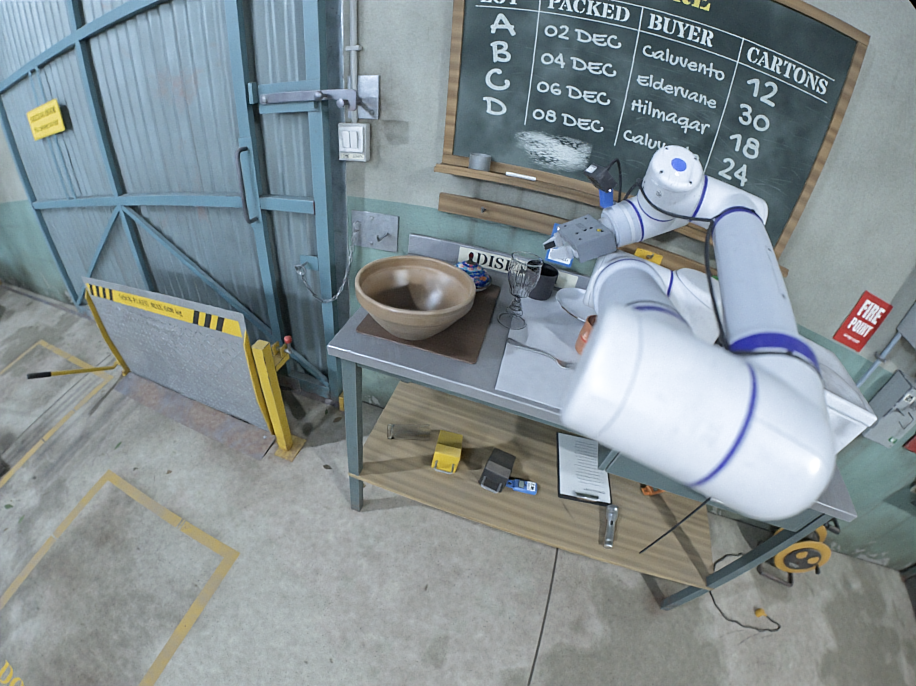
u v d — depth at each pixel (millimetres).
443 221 1159
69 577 1222
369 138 1049
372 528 1464
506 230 1087
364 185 1179
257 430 1802
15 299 3038
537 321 962
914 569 773
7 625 1022
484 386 786
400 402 1561
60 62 1121
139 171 1436
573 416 307
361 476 1309
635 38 550
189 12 848
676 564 994
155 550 1355
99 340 2404
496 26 674
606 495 1211
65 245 2150
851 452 831
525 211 999
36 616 1078
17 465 1601
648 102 641
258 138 1152
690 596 989
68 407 1923
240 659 1083
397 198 1167
